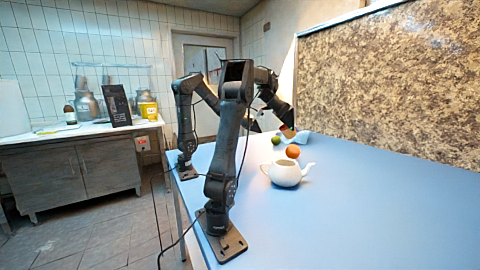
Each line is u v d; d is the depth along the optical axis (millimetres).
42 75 2071
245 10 2806
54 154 1531
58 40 2081
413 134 868
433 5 753
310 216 500
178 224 1149
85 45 2200
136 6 2369
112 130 1647
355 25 1025
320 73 1265
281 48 2142
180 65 2903
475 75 684
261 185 664
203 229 453
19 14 1906
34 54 2011
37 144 1449
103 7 2215
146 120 2055
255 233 448
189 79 710
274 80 703
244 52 3111
